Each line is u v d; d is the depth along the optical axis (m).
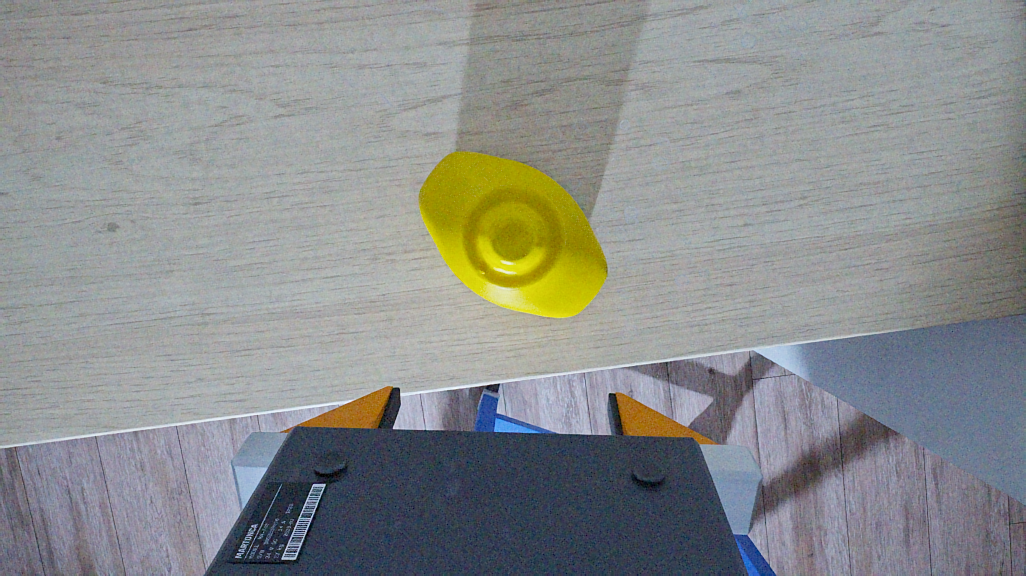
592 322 0.417
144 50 0.397
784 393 1.362
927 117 0.403
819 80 0.400
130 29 0.396
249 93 0.401
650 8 0.395
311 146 0.404
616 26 0.396
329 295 0.415
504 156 0.405
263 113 0.402
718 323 0.418
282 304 0.416
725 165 0.406
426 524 0.104
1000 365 0.463
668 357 0.420
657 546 0.101
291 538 0.100
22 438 0.426
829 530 1.397
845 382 0.705
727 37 0.397
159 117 0.402
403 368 0.421
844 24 0.396
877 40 0.397
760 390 1.361
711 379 1.358
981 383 0.486
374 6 0.395
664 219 0.410
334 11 0.395
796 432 1.372
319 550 0.099
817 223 0.410
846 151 0.405
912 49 0.398
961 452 0.521
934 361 0.540
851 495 1.388
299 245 0.411
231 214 0.409
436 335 0.418
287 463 0.117
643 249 0.412
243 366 0.421
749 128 0.403
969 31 0.397
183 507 1.389
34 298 0.415
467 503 0.109
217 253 0.412
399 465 0.118
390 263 0.413
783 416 1.368
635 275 0.414
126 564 1.404
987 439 0.488
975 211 0.410
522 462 0.119
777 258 0.413
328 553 0.098
